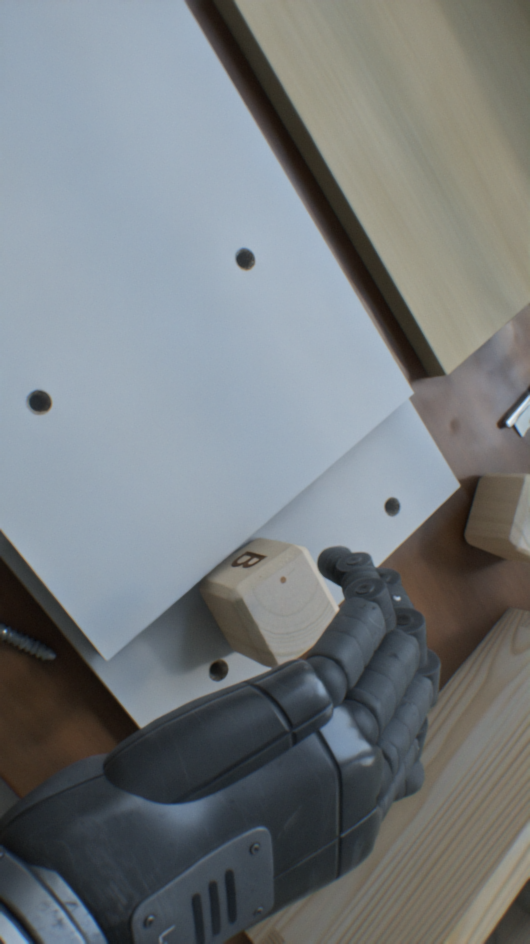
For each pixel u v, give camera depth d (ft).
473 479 1.561
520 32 1.548
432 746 1.415
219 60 1.314
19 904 0.550
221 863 0.636
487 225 1.510
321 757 0.686
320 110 1.342
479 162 1.501
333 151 1.354
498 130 1.522
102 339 1.119
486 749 1.333
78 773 0.640
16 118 1.065
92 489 1.112
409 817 1.314
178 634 1.226
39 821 0.602
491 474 1.534
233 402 1.211
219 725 0.655
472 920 1.108
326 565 0.895
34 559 1.076
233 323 1.211
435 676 0.880
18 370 1.066
